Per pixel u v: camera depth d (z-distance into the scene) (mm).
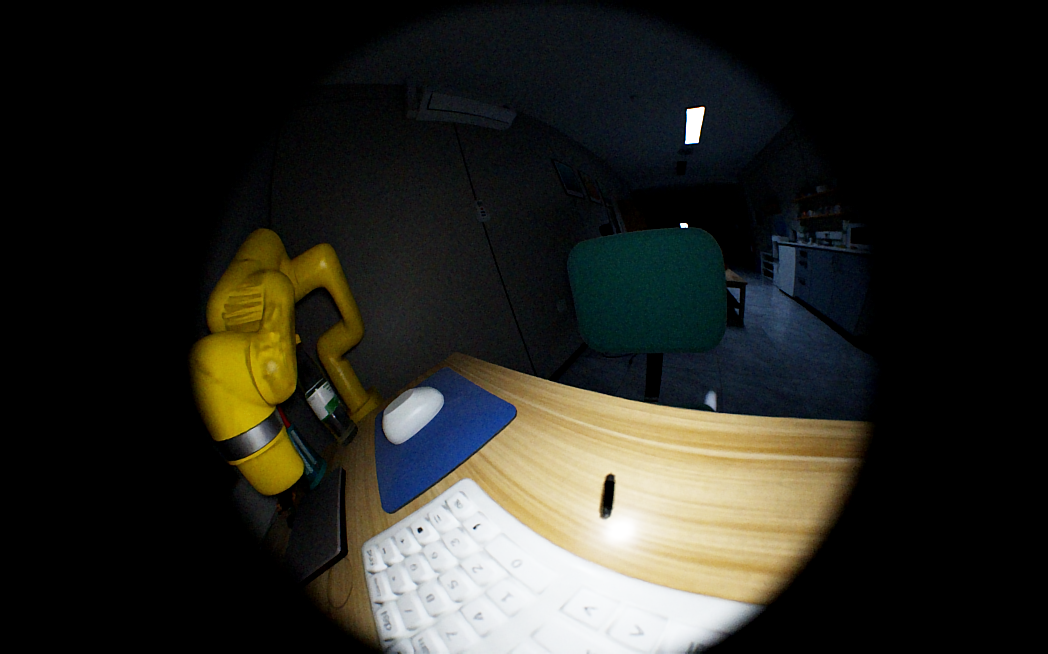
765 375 454
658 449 87
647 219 5923
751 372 567
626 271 364
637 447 97
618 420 126
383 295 568
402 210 538
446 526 53
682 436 85
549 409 164
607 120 986
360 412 250
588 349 1685
